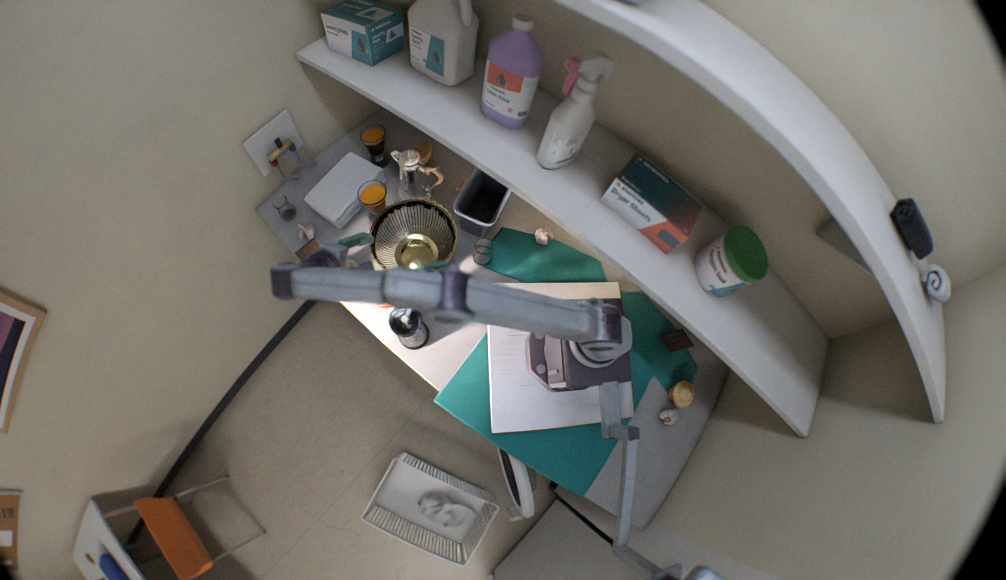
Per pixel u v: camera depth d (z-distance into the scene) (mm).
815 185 219
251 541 1195
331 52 717
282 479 1391
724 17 331
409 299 395
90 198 405
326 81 897
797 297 592
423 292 398
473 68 686
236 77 620
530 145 639
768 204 520
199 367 1132
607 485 786
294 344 1682
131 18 265
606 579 730
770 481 483
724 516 531
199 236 828
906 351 286
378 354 1723
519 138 643
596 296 976
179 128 563
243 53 587
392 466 1398
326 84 906
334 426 1550
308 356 1669
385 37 656
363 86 667
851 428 352
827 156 225
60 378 416
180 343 959
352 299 396
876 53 164
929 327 173
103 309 559
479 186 1029
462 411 832
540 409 841
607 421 641
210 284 982
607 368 683
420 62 667
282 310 1530
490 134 639
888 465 205
